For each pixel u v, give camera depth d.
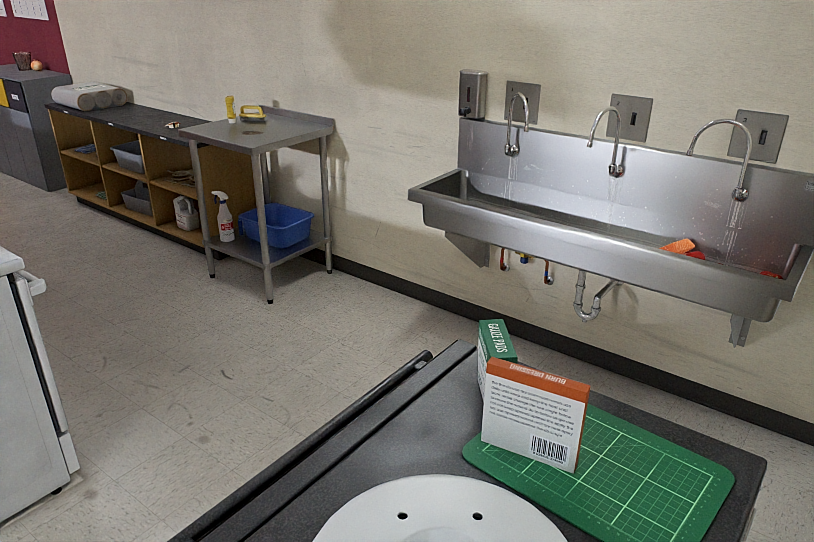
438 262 3.444
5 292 1.964
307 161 3.797
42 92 5.009
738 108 2.295
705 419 2.701
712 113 2.353
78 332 3.302
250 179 4.107
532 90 2.751
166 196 4.324
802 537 2.151
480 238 2.713
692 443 0.708
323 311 3.511
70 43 4.989
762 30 2.166
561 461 0.662
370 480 0.655
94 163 4.568
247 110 3.968
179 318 3.435
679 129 2.444
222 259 4.109
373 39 3.180
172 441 2.562
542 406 0.645
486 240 2.698
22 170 5.425
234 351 3.150
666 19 2.335
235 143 3.200
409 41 3.054
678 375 2.813
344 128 3.517
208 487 2.341
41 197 5.150
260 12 3.595
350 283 3.815
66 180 4.932
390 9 3.055
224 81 4.005
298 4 3.401
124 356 3.106
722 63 2.275
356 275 3.881
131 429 2.626
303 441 0.760
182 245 4.306
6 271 1.948
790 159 2.251
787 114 2.208
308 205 3.934
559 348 3.151
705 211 2.448
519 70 2.760
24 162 5.344
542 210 2.877
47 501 2.277
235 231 3.886
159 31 4.232
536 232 2.480
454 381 0.809
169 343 3.212
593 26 2.503
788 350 2.488
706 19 2.256
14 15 5.376
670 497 0.633
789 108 2.198
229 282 3.819
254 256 3.562
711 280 2.130
